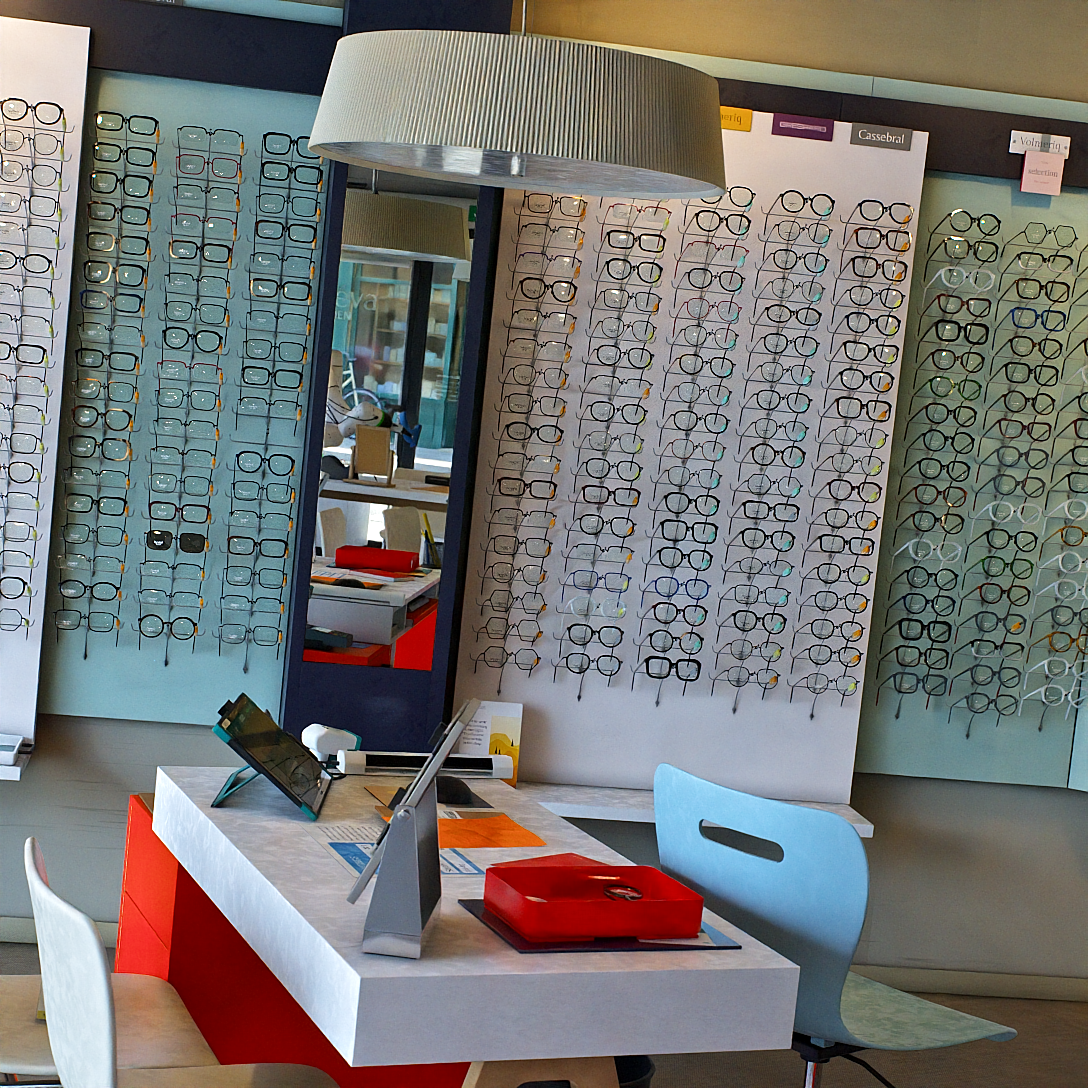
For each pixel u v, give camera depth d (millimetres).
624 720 4891
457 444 4606
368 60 2775
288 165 4567
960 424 4848
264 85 4641
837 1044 3182
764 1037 2587
